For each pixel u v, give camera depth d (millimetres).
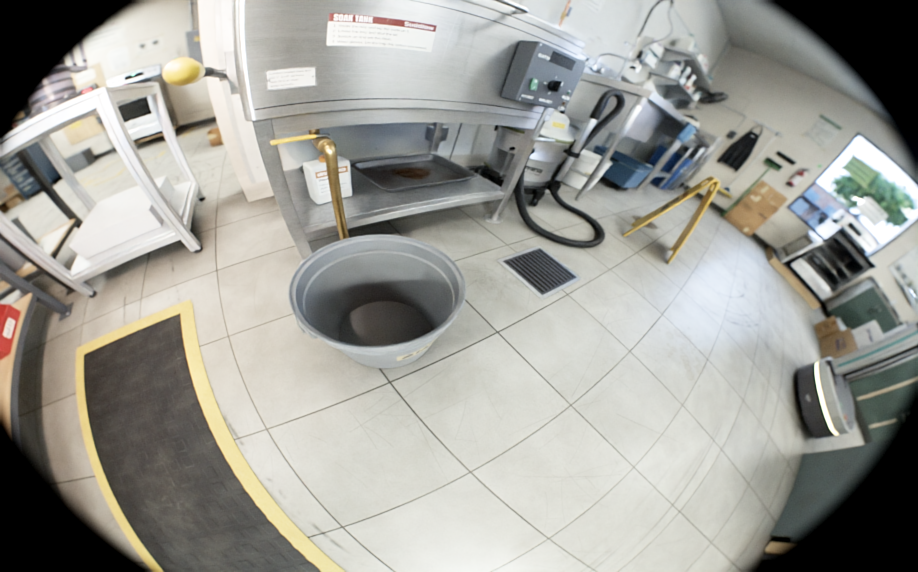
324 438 435
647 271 1056
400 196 811
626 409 577
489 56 367
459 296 432
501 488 404
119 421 270
